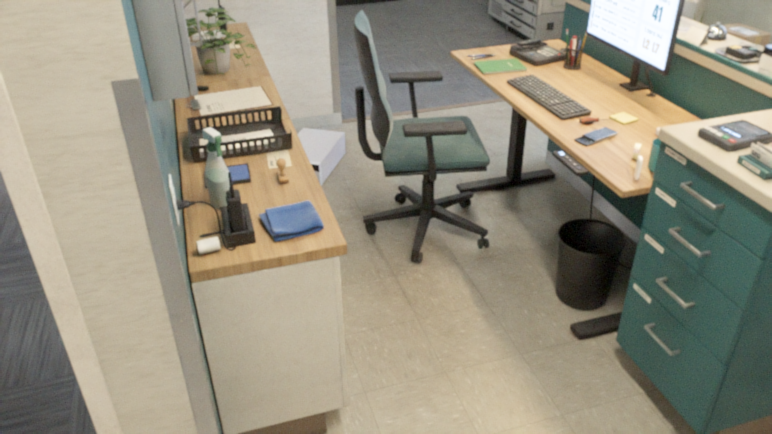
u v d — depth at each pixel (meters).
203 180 2.120
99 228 1.402
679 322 2.018
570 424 2.188
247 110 2.443
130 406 1.671
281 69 3.922
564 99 2.625
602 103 2.647
